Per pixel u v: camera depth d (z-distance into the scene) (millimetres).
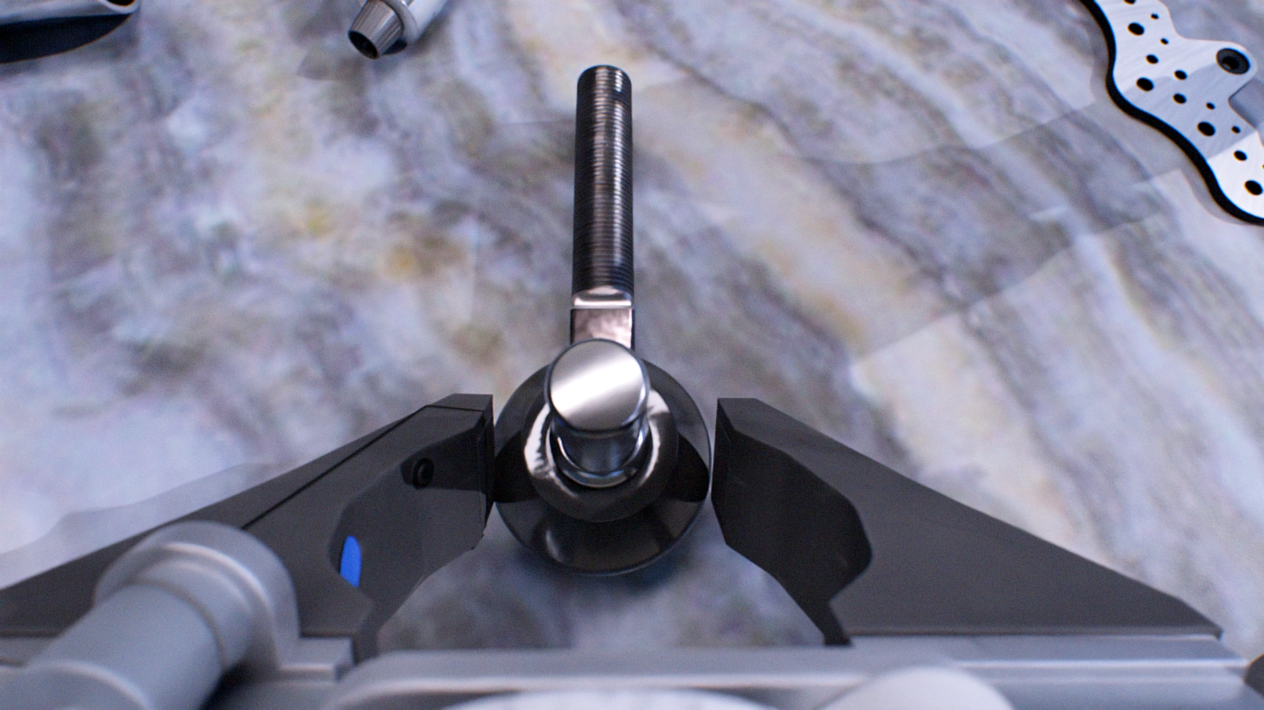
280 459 178
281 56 221
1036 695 61
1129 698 61
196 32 223
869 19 238
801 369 193
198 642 51
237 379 185
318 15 228
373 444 109
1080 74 234
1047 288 205
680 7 236
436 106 218
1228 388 197
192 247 197
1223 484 187
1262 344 202
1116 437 191
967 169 219
